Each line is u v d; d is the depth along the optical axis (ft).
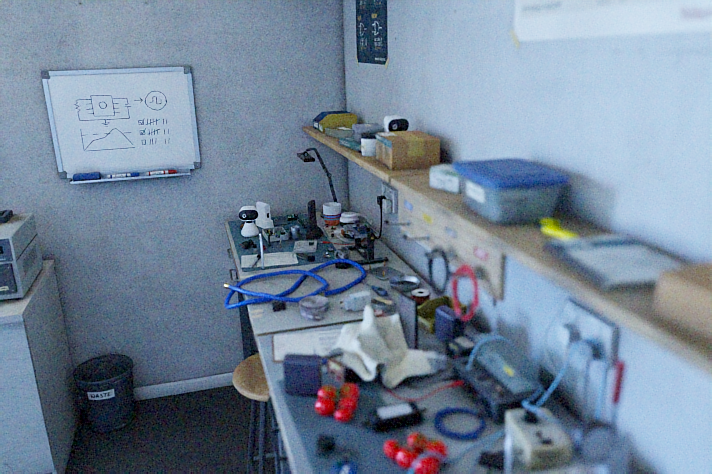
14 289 7.329
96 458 8.532
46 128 8.480
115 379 8.853
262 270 7.267
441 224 4.522
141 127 8.772
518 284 4.916
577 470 3.402
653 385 3.532
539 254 3.376
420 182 5.258
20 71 8.200
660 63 3.219
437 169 4.948
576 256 3.217
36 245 8.298
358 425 4.208
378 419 4.099
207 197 9.347
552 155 4.264
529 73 4.433
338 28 9.163
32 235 8.152
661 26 3.183
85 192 8.853
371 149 6.583
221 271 9.737
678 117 3.141
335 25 9.138
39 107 8.383
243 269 7.301
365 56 8.243
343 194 9.925
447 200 4.617
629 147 3.513
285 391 4.587
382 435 4.091
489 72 5.002
